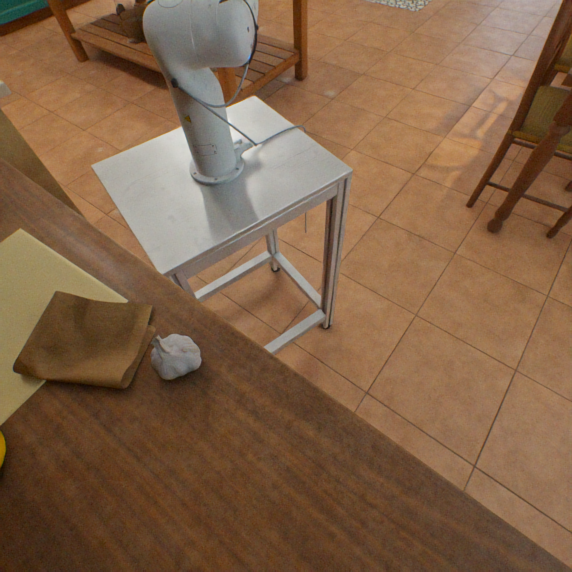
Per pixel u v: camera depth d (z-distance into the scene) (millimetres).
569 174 1849
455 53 2637
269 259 1491
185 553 339
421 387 1274
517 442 1157
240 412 410
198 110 632
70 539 350
